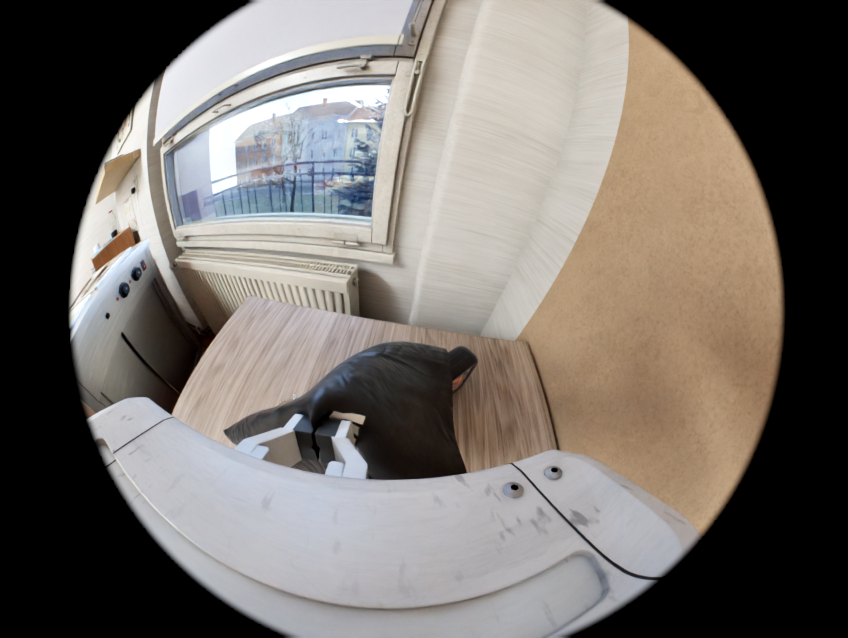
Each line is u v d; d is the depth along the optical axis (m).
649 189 0.124
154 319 0.313
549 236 0.392
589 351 0.247
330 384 0.096
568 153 0.291
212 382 0.190
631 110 0.087
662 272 0.127
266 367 0.248
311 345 0.303
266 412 0.095
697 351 0.070
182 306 0.707
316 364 0.280
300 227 0.521
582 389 0.242
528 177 0.380
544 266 0.408
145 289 0.251
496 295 0.629
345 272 0.591
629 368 0.166
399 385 0.143
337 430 0.073
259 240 0.556
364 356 0.153
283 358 0.270
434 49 0.203
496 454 0.224
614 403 0.174
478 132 0.322
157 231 0.329
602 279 0.237
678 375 0.090
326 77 0.222
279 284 0.560
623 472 0.110
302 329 0.322
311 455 0.066
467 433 0.246
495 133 0.319
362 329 0.353
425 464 0.101
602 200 0.224
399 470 0.088
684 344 0.090
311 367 0.273
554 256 0.372
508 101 0.257
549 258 0.390
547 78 0.186
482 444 0.235
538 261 0.434
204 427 0.135
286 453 0.058
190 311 0.733
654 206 0.124
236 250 0.604
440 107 0.334
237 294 0.600
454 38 0.170
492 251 0.528
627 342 0.178
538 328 0.403
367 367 0.134
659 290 0.132
